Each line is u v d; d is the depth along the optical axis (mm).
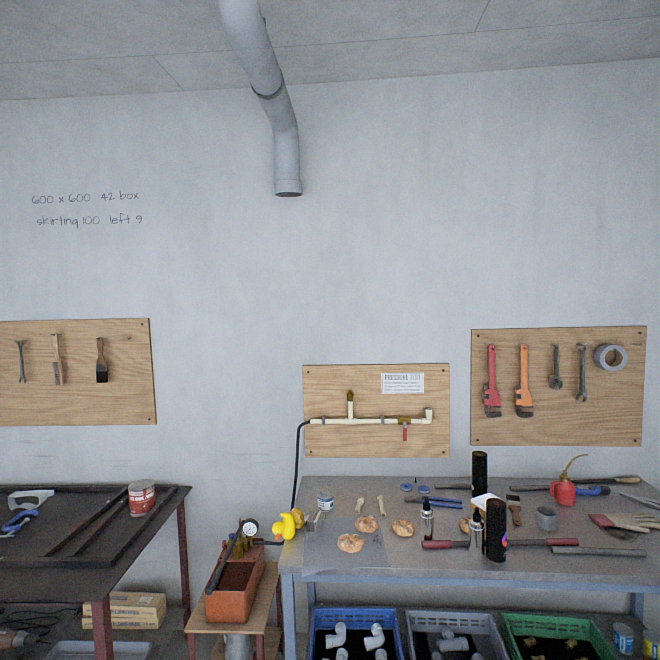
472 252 1910
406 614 1888
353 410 2008
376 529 1616
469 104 1842
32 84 1841
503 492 1868
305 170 1922
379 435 2012
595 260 1876
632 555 1436
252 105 1907
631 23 1529
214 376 2061
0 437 2177
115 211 2005
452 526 1625
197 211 1978
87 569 1525
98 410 2104
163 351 2066
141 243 2014
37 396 2119
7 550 1657
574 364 1915
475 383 1956
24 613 2118
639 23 1531
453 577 1390
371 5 1367
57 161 1999
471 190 1880
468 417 1994
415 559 1443
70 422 2122
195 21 1424
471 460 2016
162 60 1663
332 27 1476
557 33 1567
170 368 2073
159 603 2000
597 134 1820
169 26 1449
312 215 1942
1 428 2171
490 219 1888
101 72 1747
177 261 2011
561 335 1905
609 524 1596
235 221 1970
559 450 1981
